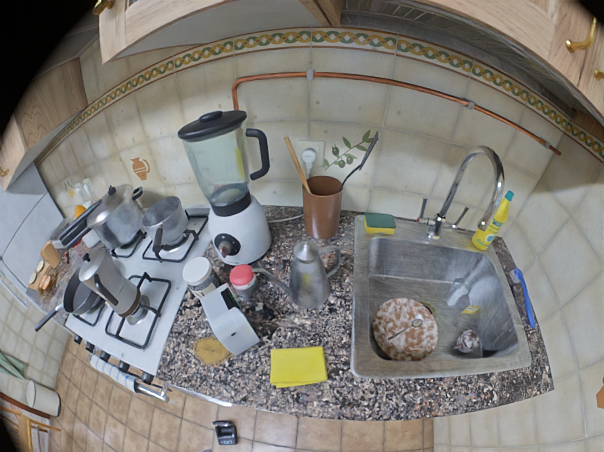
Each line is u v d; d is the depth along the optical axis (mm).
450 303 746
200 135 281
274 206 726
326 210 559
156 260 550
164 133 472
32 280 360
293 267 447
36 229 405
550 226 483
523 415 478
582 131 264
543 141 376
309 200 542
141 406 931
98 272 286
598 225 289
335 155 578
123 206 481
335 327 488
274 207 723
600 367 244
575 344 352
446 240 687
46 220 483
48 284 388
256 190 684
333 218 594
